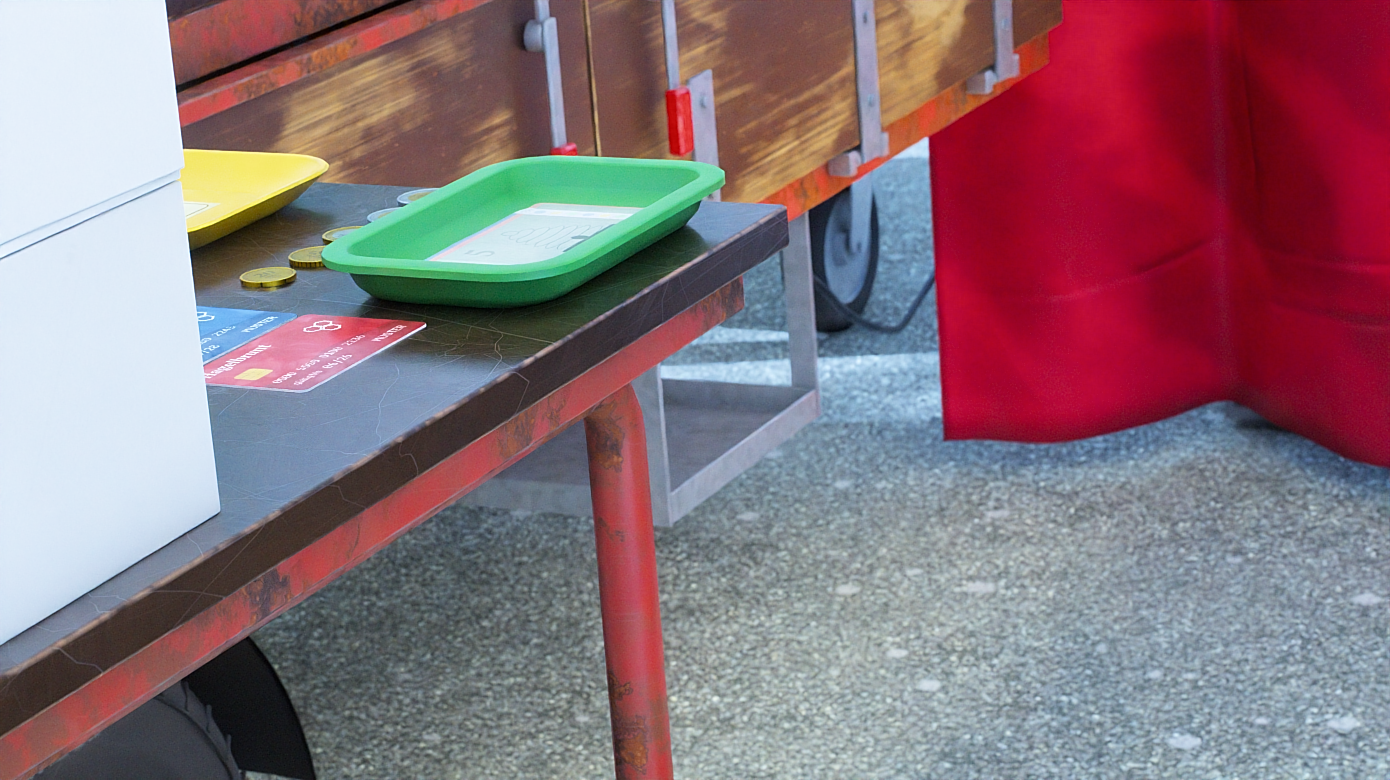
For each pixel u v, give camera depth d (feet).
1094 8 10.996
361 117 7.101
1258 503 11.121
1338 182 10.824
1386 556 10.577
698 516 11.406
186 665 3.532
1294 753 9.219
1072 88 11.071
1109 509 11.172
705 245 4.454
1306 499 11.123
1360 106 10.679
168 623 3.397
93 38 3.301
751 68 8.745
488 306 4.224
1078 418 11.422
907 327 13.333
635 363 4.386
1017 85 11.104
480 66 7.522
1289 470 11.405
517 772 9.486
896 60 9.574
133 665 3.448
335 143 7.019
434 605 10.788
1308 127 10.871
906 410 12.332
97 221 3.338
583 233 4.487
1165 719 9.502
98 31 3.307
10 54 3.192
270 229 4.708
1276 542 10.766
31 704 3.207
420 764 9.590
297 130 6.889
